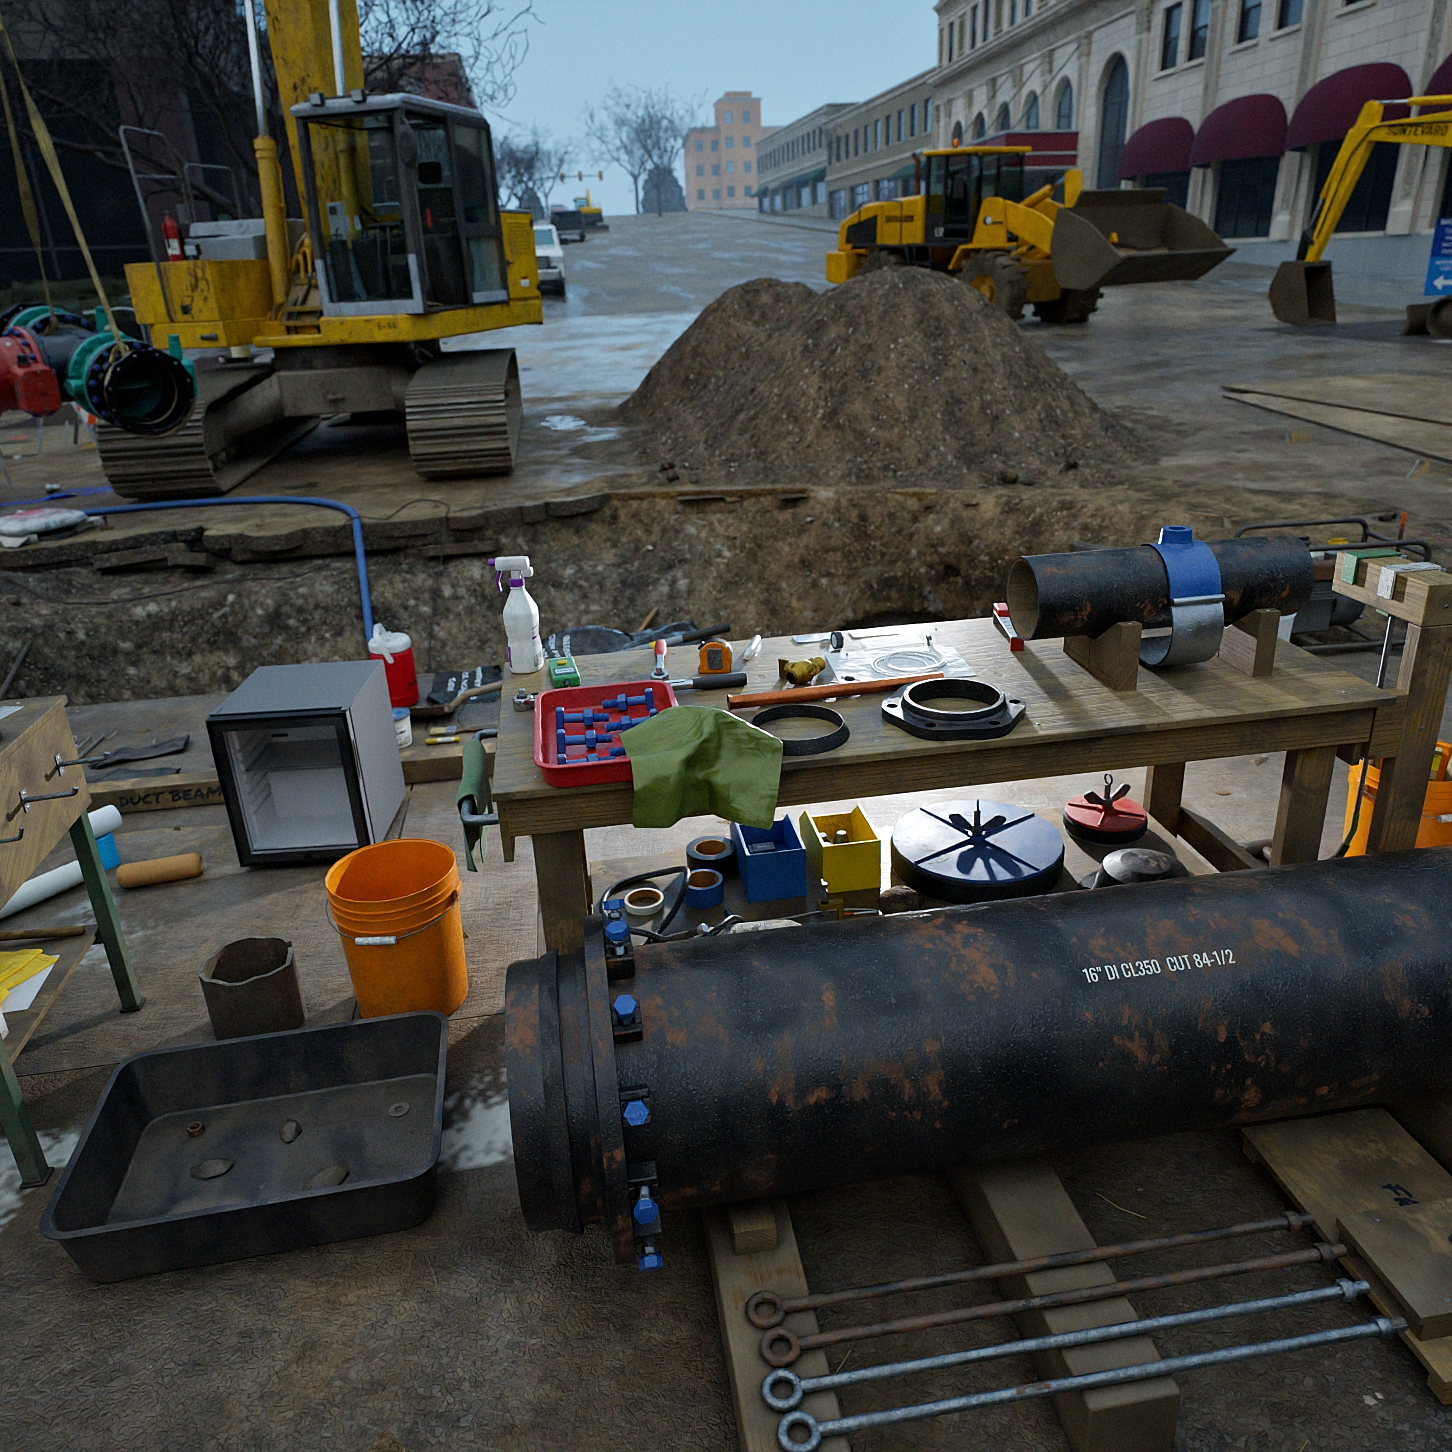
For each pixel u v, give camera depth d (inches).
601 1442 67.52
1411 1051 74.79
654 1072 68.56
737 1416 66.16
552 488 355.82
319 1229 81.31
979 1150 72.87
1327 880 79.36
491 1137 91.57
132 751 168.84
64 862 138.94
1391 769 92.36
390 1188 80.61
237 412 400.81
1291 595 92.00
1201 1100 73.61
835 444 353.65
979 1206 78.22
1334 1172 81.31
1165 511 287.99
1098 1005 72.16
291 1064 96.55
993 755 85.01
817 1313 75.03
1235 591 91.01
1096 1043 71.61
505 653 312.36
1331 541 189.50
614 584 327.82
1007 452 344.98
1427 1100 83.80
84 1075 101.23
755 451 367.40
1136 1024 72.07
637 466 387.04
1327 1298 67.54
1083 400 383.41
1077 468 324.31
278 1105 96.08
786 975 72.51
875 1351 72.25
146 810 151.45
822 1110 69.44
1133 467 343.19
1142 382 541.13
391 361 422.82
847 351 368.64
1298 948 74.76
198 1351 74.55
